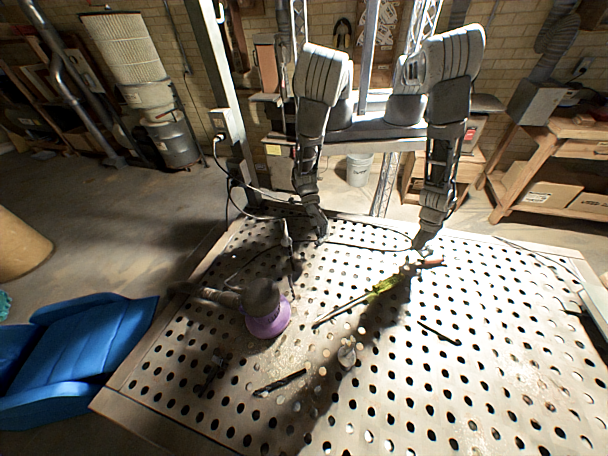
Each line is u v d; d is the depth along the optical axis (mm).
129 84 2164
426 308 627
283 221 682
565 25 1332
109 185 2817
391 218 2102
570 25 1319
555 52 1400
